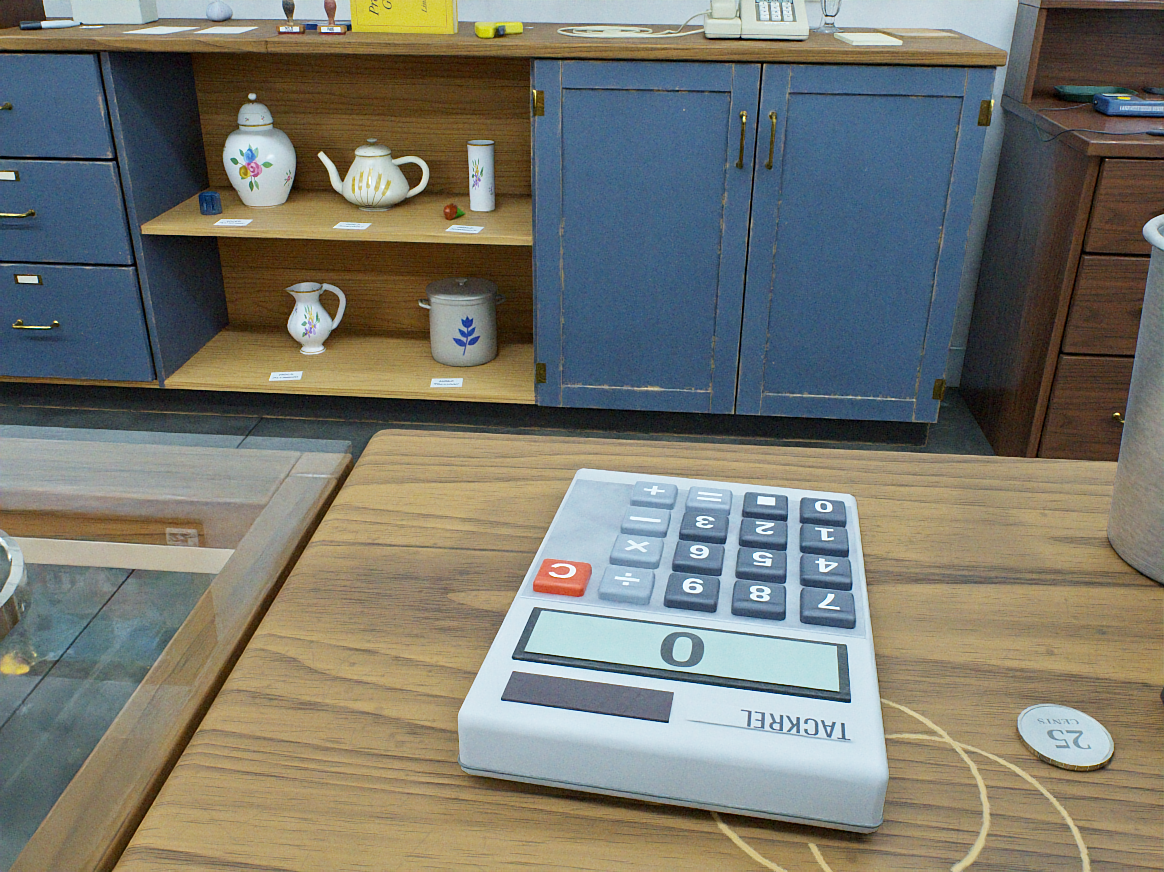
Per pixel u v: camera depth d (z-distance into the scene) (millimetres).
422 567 359
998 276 2503
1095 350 2129
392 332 2860
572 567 318
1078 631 328
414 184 2700
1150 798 265
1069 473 423
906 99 2106
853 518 364
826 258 2261
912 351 2334
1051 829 256
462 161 2663
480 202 2503
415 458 431
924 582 352
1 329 2507
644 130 2179
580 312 2364
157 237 2479
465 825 257
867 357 2350
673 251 2285
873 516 392
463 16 2542
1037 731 284
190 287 2664
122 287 2431
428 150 2659
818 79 2099
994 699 299
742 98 2128
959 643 323
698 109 2151
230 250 2823
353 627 328
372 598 342
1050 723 287
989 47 2086
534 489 409
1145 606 341
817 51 2066
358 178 2473
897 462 431
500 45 2114
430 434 452
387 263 2799
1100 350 2128
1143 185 1982
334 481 427
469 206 2569
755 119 2144
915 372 2355
